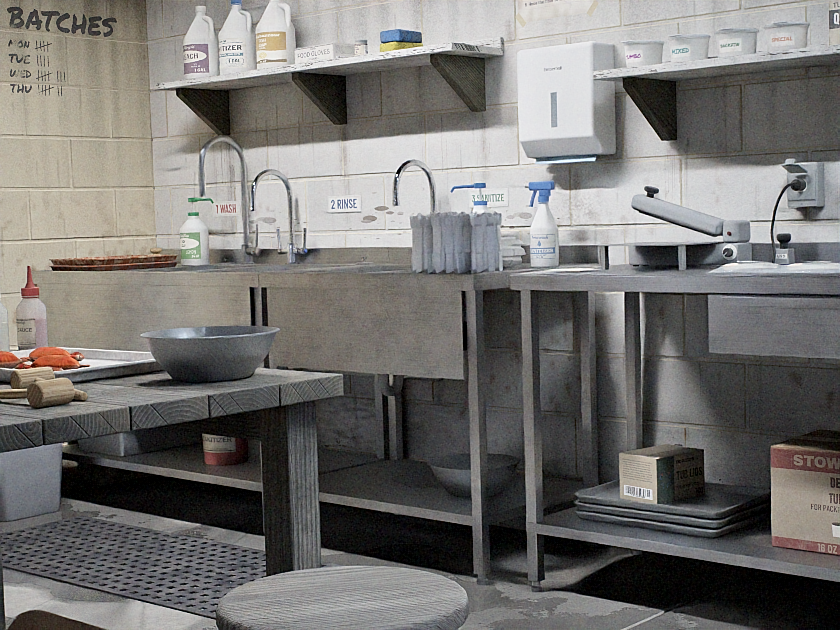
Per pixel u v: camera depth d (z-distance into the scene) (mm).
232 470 4832
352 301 4218
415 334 4057
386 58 4546
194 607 3822
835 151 3824
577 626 3561
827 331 3223
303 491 2372
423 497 4268
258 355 2332
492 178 4630
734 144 4027
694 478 3886
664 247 3965
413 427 4957
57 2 5467
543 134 4317
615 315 4345
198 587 4030
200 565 4288
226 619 1783
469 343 3943
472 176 4693
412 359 4072
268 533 2392
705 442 4167
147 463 5027
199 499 5346
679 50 3895
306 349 4370
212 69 5305
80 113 5561
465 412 4789
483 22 4606
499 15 4559
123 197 5729
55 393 2056
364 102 4995
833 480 3399
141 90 5787
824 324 3227
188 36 5302
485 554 3981
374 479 4585
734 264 3481
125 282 4960
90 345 5142
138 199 5786
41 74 5421
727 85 4033
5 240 5322
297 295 4378
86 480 5632
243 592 1896
